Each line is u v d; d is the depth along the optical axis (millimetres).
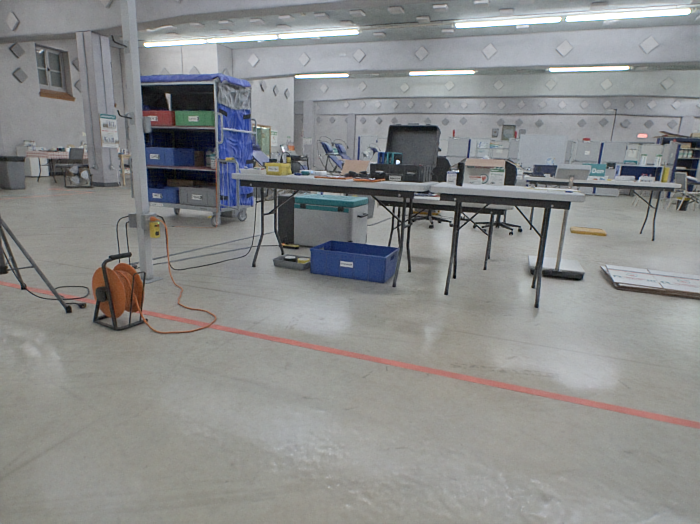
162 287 2928
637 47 10467
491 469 1318
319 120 25263
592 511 1174
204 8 8281
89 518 1085
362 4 7494
